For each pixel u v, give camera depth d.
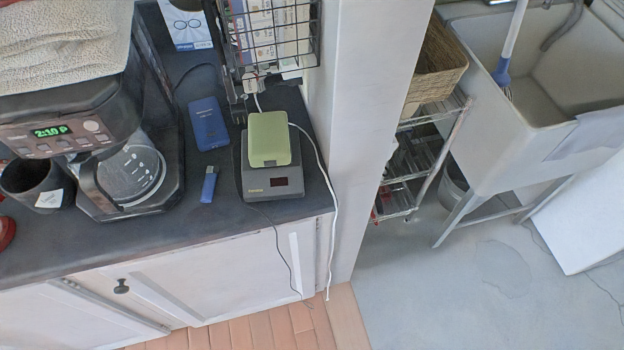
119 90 0.462
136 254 0.646
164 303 0.947
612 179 1.198
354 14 0.430
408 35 0.480
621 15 1.049
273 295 1.193
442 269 1.542
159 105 0.676
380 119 0.621
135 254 0.645
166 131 0.731
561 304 1.459
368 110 0.592
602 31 1.086
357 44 0.470
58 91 0.436
